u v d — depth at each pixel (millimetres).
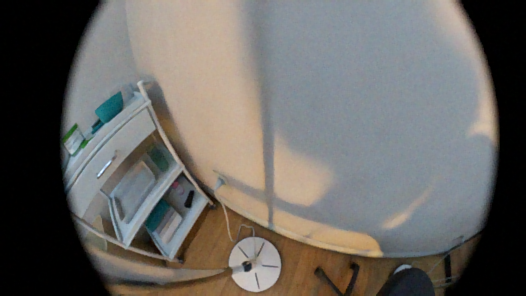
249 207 595
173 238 459
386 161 161
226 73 184
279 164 271
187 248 537
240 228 712
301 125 191
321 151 206
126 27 169
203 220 705
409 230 244
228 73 183
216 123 276
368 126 147
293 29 115
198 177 736
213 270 139
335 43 109
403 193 178
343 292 403
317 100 158
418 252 350
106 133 130
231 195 598
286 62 143
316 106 164
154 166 440
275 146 242
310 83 148
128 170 379
